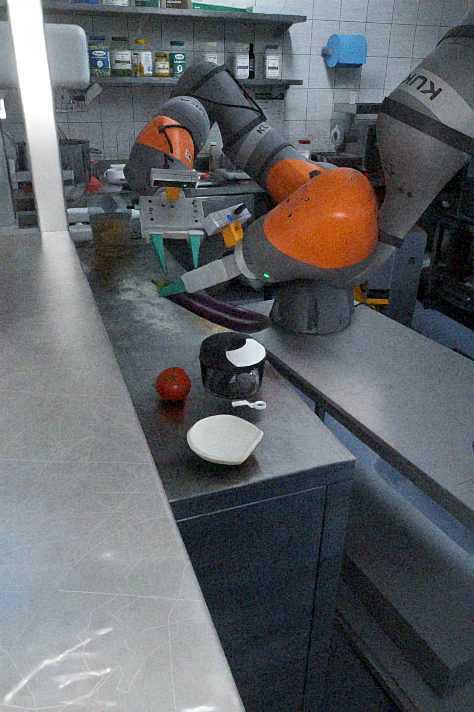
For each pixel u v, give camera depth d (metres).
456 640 1.217
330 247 0.703
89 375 0.264
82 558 0.163
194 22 3.317
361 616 1.385
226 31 3.398
